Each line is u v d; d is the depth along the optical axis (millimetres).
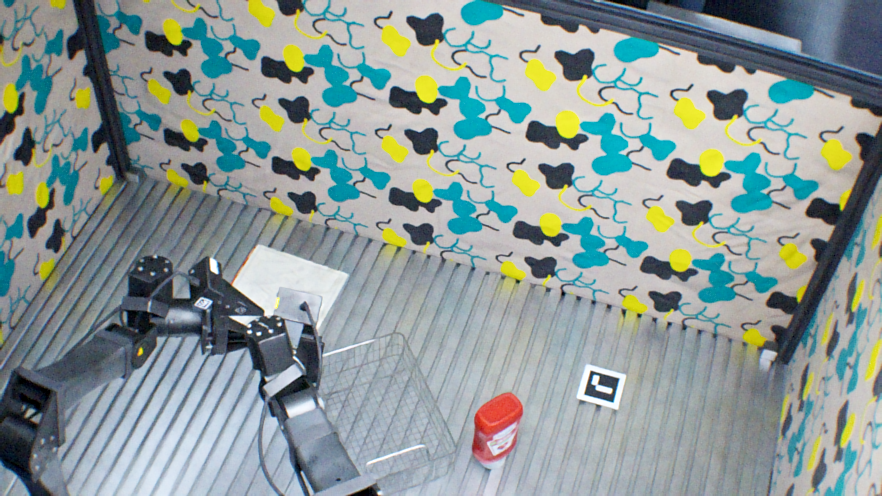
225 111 1972
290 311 1483
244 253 2079
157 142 2111
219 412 1833
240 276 2037
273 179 2078
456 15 1626
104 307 1984
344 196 2046
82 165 2045
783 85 1513
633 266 1924
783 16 2273
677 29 1482
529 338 1968
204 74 1913
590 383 1904
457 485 1758
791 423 1748
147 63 1940
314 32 1749
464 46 1669
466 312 2002
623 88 1625
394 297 2035
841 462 1328
